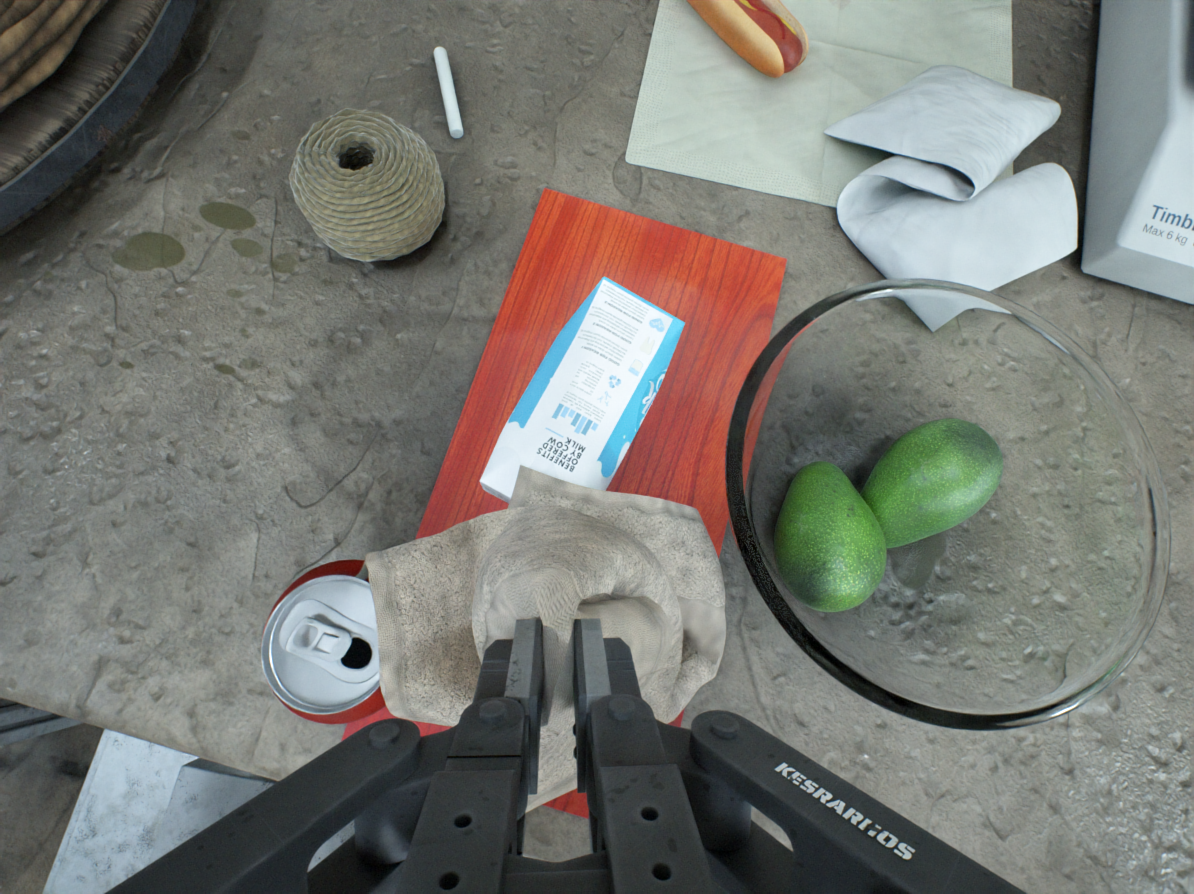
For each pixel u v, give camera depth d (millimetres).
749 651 350
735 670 347
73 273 381
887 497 331
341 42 440
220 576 341
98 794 865
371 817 98
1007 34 485
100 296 378
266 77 428
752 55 435
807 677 348
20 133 348
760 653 350
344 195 332
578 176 424
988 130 393
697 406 384
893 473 330
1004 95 412
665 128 439
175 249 389
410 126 426
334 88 429
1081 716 353
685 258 411
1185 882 334
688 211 423
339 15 446
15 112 351
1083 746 349
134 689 323
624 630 180
